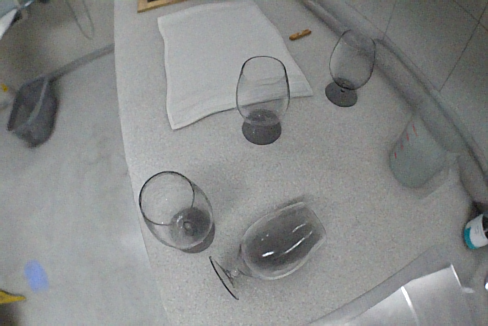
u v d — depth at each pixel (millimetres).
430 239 391
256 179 467
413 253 382
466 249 369
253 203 446
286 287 375
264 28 677
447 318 366
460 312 328
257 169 476
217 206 445
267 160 484
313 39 657
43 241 1300
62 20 1634
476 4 270
